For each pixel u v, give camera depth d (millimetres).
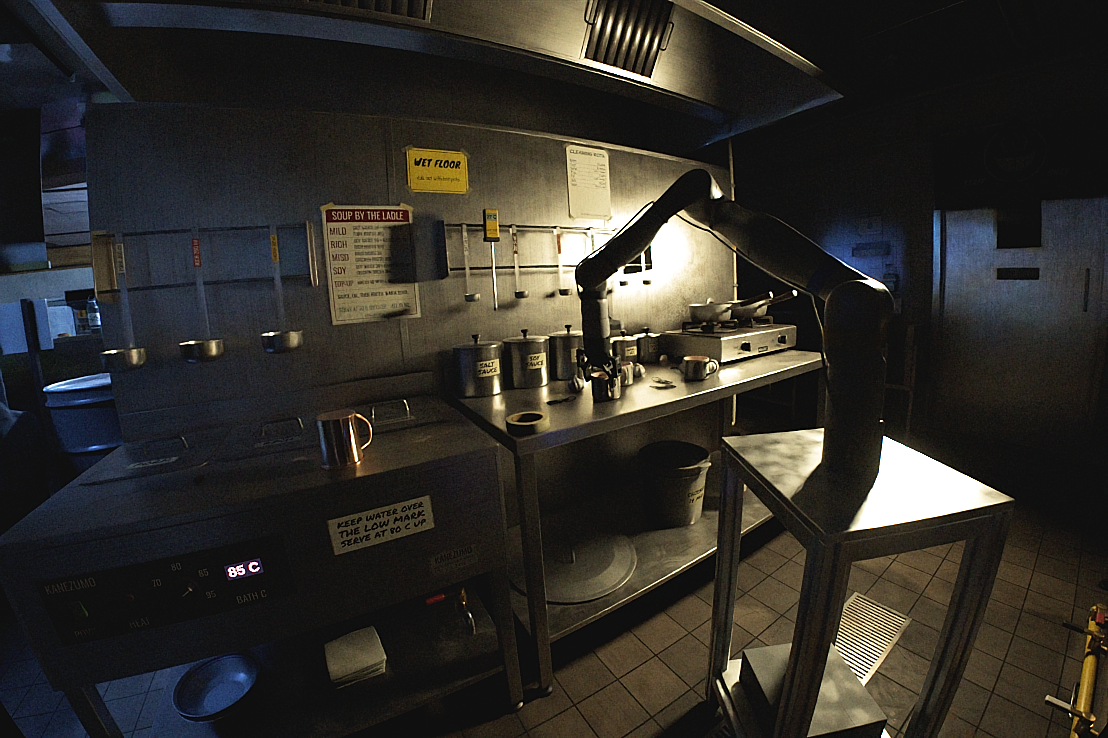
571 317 1657
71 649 475
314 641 1004
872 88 2424
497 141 1422
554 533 1482
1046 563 1169
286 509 660
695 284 2014
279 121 1068
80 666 481
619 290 1770
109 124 841
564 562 1306
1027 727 667
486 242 1443
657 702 976
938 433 2524
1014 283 2084
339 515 708
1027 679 785
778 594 1327
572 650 1179
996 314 2194
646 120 2598
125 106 854
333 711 794
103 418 1555
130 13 818
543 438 918
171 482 686
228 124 1000
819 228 3127
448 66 1940
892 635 1058
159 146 916
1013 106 1878
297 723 753
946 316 2461
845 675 745
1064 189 1709
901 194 2555
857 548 489
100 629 500
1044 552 1226
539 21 1344
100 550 506
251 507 630
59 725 730
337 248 1193
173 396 1001
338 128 1155
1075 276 1795
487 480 857
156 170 921
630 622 1280
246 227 997
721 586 871
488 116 2080
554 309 1613
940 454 2212
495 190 1439
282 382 1153
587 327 1057
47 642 455
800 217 3253
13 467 1243
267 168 1070
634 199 1766
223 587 606
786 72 1745
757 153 3501
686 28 1592
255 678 786
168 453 826
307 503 678
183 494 639
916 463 637
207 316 1032
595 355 1114
